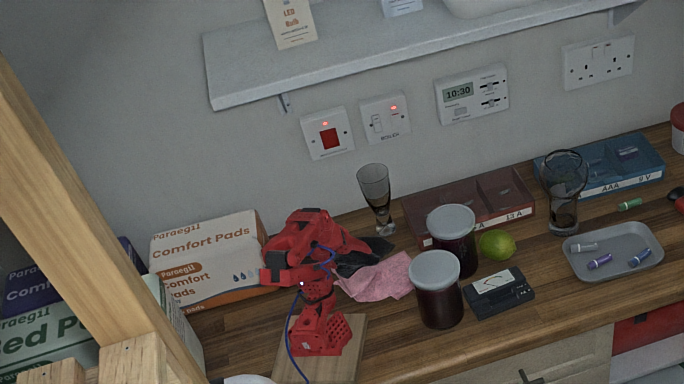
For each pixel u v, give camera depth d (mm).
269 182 1339
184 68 1133
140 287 507
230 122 1226
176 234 1258
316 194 1392
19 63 1044
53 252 443
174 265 1214
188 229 1263
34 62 1050
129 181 1243
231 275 1257
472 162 1457
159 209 1303
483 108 1336
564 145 1501
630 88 1447
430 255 1168
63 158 428
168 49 1103
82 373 510
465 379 1263
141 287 509
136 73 1113
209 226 1262
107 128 1162
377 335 1225
